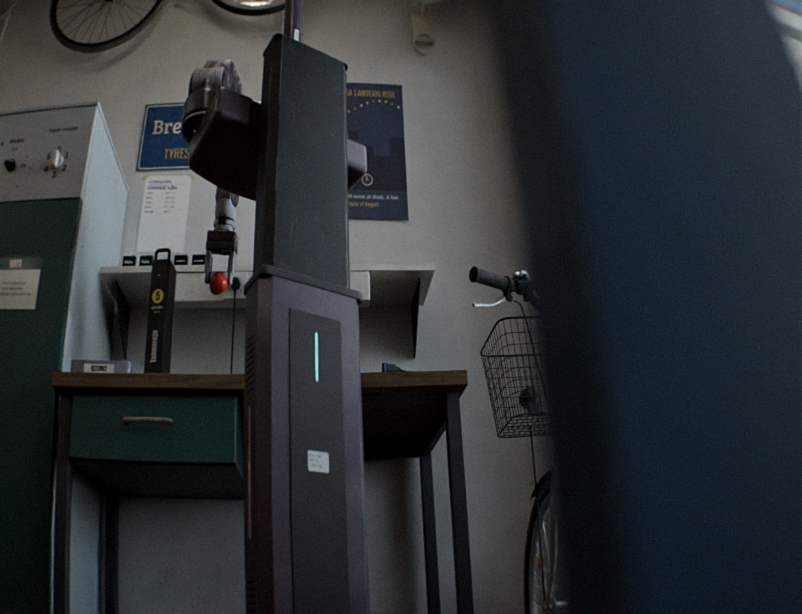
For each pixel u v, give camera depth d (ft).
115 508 6.644
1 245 5.967
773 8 0.552
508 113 0.606
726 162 0.472
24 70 8.694
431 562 6.966
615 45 0.501
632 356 0.409
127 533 6.789
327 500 3.871
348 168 5.302
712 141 0.478
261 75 9.135
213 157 4.999
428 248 8.533
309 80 4.899
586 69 0.488
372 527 7.244
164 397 5.565
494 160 9.156
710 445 0.392
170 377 5.542
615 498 0.379
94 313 6.813
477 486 7.565
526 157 0.553
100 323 7.036
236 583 6.809
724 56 0.514
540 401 0.530
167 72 8.963
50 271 5.962
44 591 4.935
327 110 4.923
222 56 9.175
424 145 9.075
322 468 3.918
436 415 6.663
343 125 4.983
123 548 6.723
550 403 0.503
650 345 0.413
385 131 9.063
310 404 4.004
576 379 0.443
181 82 8.930
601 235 0.437
